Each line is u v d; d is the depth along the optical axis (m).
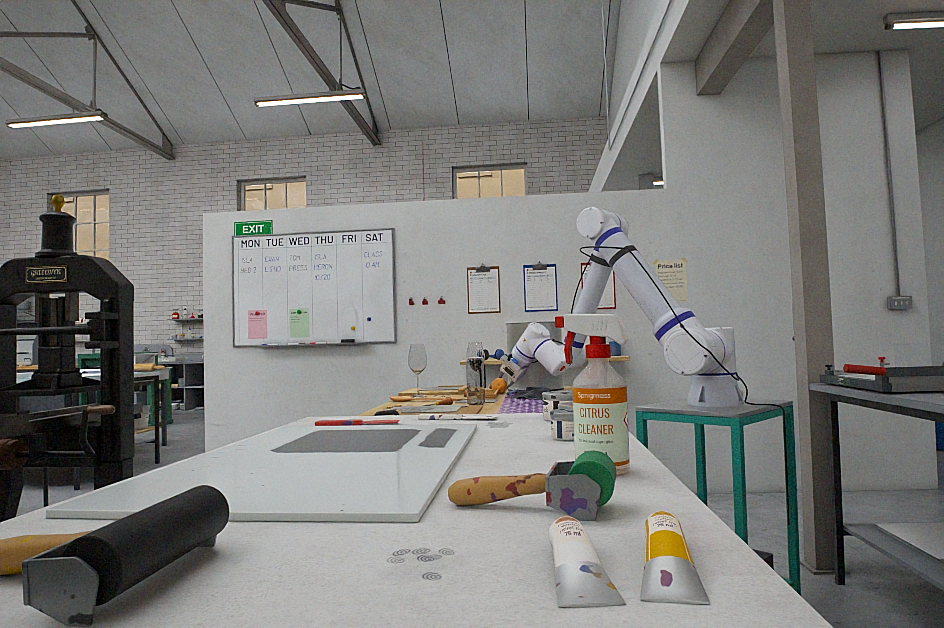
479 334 4.311
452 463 0.883
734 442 1.978
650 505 0.652
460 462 0.920
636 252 2.264
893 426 4.006
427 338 4.346
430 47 9.221
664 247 4.211
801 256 2.737
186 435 7.595
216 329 4.506
